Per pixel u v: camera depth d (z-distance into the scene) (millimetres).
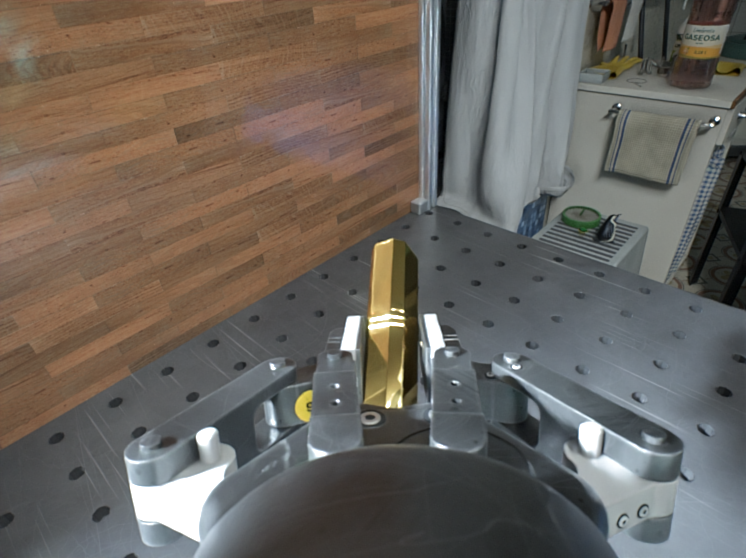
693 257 1991
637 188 1555
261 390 140
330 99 528
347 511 58
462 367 148
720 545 313
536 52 1254
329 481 64
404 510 57
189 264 477
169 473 113
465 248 625
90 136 372
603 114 1520
